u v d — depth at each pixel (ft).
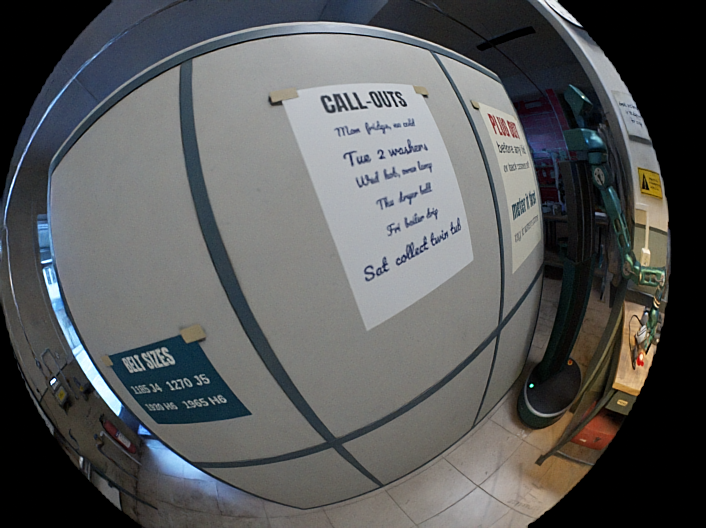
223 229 0.947
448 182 1.323
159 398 0.828
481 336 1.741
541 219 2.173
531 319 2.444
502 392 2.665
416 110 1.189
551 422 1.112
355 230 1.140
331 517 1.377
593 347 1.610
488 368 1.997
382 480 1.865
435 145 1.261
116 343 0.722
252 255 1.006
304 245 1.081
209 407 0.964
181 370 0.898
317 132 1.015
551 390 1.661
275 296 1.063
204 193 0.884
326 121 1.021
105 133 0.536
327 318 1.164
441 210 1.319
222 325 0.986
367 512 1.420
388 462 1.711
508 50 3.518
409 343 1.383
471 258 1.480
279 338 1.091
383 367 1.340
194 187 0.862
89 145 0.477
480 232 1.515
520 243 1.829
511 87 7.013
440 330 1.476
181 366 0.898
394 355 1.354
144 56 1.613
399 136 1.165
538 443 1.021
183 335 0.899
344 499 1.749
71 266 0.526
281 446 1.179
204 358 0.947
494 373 2.142
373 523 1.061
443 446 2.213
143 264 0.806
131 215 0.747
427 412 1.666
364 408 1.354
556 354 1.847
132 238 0.765
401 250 1.244
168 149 0.780
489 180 1.511
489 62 5.529
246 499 1.738
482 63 5.896
